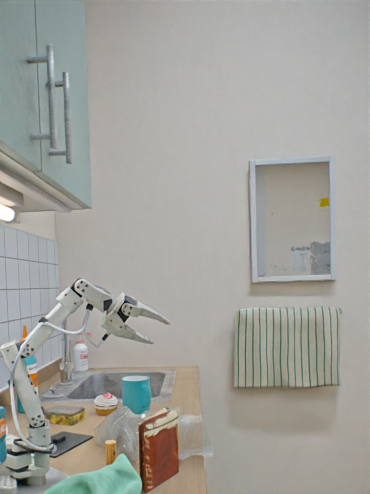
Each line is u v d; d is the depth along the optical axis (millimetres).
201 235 1873
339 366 1792
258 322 1797
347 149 1811
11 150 675
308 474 1883
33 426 735
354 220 1822
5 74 653
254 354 1804
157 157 1873
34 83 775
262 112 1831
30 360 1260
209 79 1841
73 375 1765
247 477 1904
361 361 1845
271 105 1827
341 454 1869
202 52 1839
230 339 1883
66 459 908
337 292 1840
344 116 1806
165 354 1908
